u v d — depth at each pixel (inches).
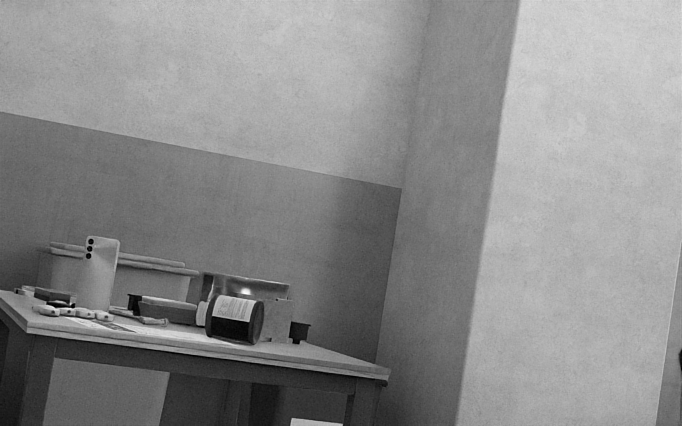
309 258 185.37
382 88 189.49
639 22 169.16
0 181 169.32
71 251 149.00
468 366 160.07
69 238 172.68
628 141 168.61
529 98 163.11
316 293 185.80
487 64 168.48
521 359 162.84
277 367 90.08
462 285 164.27
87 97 173.49
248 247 181.97
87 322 90.69
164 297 153.83
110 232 174.72
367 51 188.58
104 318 94.59
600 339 167.15
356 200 188.04
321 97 185.95
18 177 170.17
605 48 167.24
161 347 86.26
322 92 186.00
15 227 170.05
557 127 164.64
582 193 166.05
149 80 176.61
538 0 163.53
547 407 164.27
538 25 163.55
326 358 93.17
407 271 182.81
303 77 184.92
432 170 180.30
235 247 181.26
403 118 190.77
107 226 174.56
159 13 177.09
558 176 164.72
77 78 172.98
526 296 163.07
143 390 153.43
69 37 172.56
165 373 154.50
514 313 162.44
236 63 181.20
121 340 85.26
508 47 163.17
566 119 165.12
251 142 182.07
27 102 170.56
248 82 181.86
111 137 174.71
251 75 182.02
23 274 170.46
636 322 169.19
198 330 103.88
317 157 185.76
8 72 169.64
